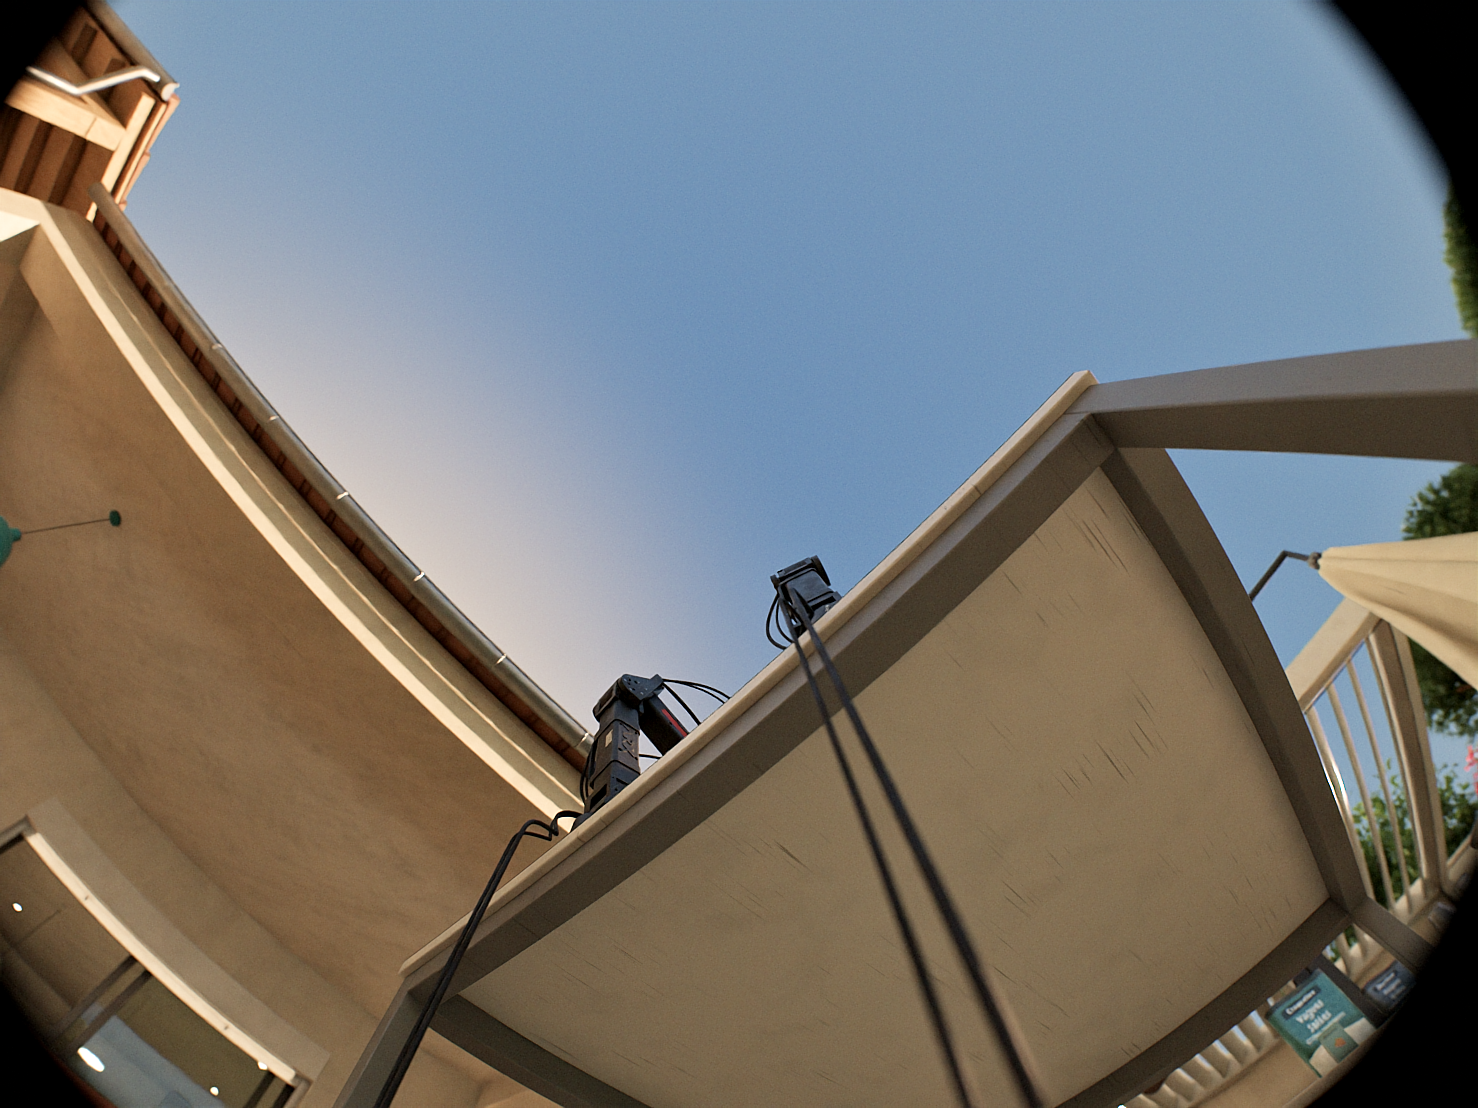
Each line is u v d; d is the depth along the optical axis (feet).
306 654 6.719
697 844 1.631
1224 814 1.604
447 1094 8.779
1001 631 1.479
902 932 0.414
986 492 1.387
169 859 8.127
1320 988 2.462
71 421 6.803
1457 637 4.162
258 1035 7.002
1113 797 1.584
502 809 7.073
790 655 1.511
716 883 1.661
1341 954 8.663
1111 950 1.731
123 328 6.210
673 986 1.766
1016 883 1.653
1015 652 1.490
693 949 1.724
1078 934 1.708
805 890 1.661
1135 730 1.535
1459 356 0.410
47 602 7.481
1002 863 1.636
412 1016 1.607
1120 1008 1.811
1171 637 1.473
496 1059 1.729
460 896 8.217
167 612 7.395
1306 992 2.524
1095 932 1.708
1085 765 1.560
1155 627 1.468
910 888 1.657
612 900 1.686
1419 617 4.748
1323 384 0.615
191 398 6.762
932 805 1.591
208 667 7.554
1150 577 1.439
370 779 7.813
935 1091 1.911
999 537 1.294
